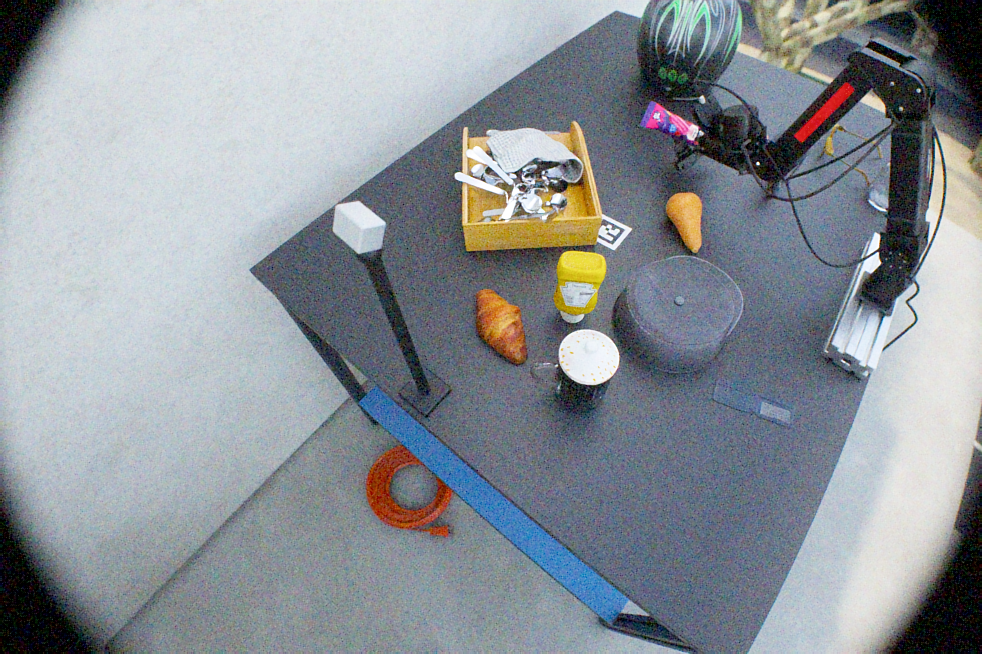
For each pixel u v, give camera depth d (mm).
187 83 720
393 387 740
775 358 737
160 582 1315
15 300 650
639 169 1002
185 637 1245
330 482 1512
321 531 1426
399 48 1039
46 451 813
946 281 1840
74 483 903
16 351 685
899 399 1560
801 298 799
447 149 1068
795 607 1228
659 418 692
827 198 936
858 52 538
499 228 837
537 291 833
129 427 968
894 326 1731
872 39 563
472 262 877
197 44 698
